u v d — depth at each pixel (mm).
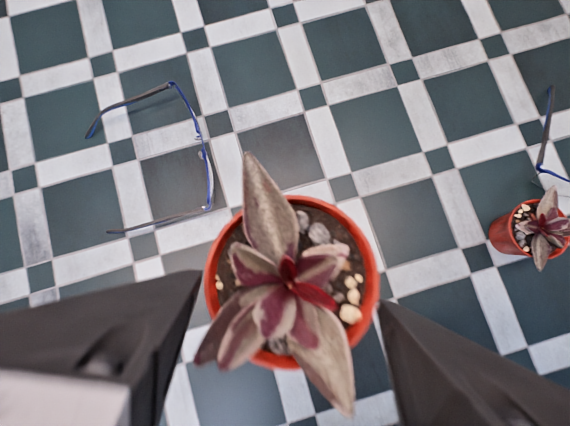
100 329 70
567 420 69
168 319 79
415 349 93
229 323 106
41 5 438
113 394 51
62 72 422
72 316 73
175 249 383
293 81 417
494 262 377
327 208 118
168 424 352
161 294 92
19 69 423
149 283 98
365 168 397
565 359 359
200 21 432
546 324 365
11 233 388
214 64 422
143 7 436
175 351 95
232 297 109
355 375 358
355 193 392
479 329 365
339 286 120
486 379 80
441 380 79
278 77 418
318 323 112
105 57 425
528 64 417
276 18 432
